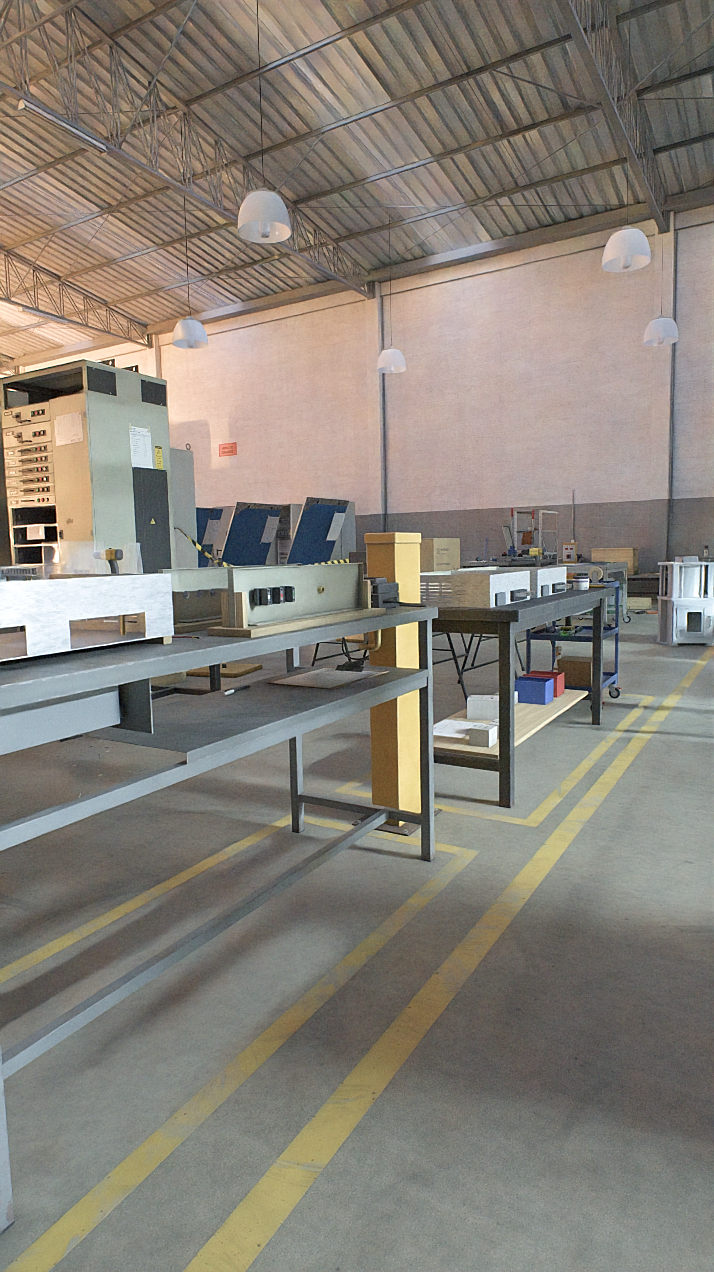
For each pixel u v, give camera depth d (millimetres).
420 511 16216
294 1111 1368
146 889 2292
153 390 5711
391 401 16313
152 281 17040
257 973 1820
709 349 13023
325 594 2014
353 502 16074
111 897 2243
